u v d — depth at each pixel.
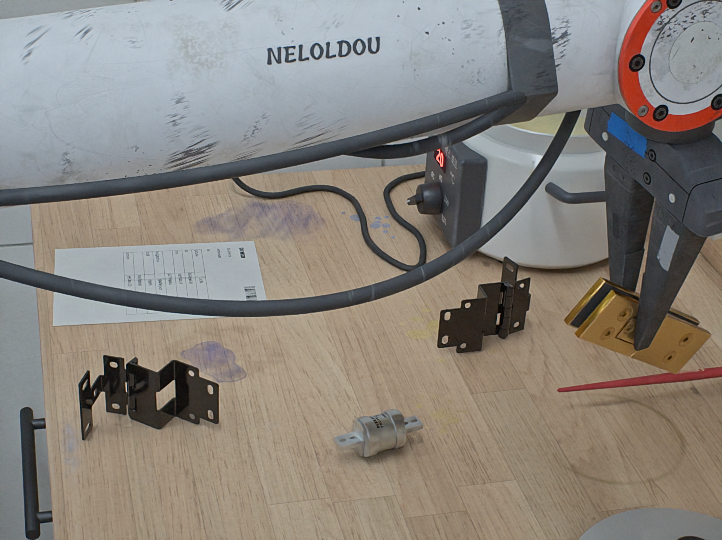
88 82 0.536
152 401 0.993
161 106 0.546
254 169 0.551
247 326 1.130
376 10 0.579
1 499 1.527
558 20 0.603
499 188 1.194
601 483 0.978
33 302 1.410
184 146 0.559
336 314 1.153
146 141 0.550
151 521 0.918
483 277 1.218
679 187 0.829
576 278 1.225
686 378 1.061
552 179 1.173
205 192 1.330
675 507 0.959
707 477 0.990
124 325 1.122
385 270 1.220
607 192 0.923
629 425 1.039
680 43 0.618
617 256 0.937
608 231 0.938
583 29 0.607
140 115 0.544
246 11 0.565
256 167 0.551
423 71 0.584
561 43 0.604
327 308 0.548
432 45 0.583
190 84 0.549
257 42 0.559
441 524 0.931
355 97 0.576
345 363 1.091
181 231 1.261
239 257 1.225
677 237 0.857
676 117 0.640
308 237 1.264
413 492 0.958
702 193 0.819
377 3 0.581
